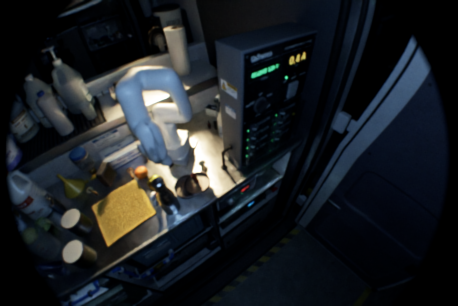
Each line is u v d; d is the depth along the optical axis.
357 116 2.620
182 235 1.116
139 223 0.757
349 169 0.941
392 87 0.610
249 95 0.622
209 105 1.178
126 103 0.553
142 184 0.885
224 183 0.872
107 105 1.062
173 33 1.031
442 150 0.549
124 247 0.701
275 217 1.724
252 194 1.231
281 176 1.330
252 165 0.931
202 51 1.380
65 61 1.923
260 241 1.613
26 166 0.771
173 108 0.769
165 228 0.748
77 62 2.934
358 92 3.021
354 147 0.869
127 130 1.002
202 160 0.921
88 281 0.620
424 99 0.534
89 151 0.934
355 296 1.285
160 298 1.353
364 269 1.247
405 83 0.571
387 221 0.911
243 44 0.534
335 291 1.327
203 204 0.810
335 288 1.340
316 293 1.331
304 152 1.079
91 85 1.058
